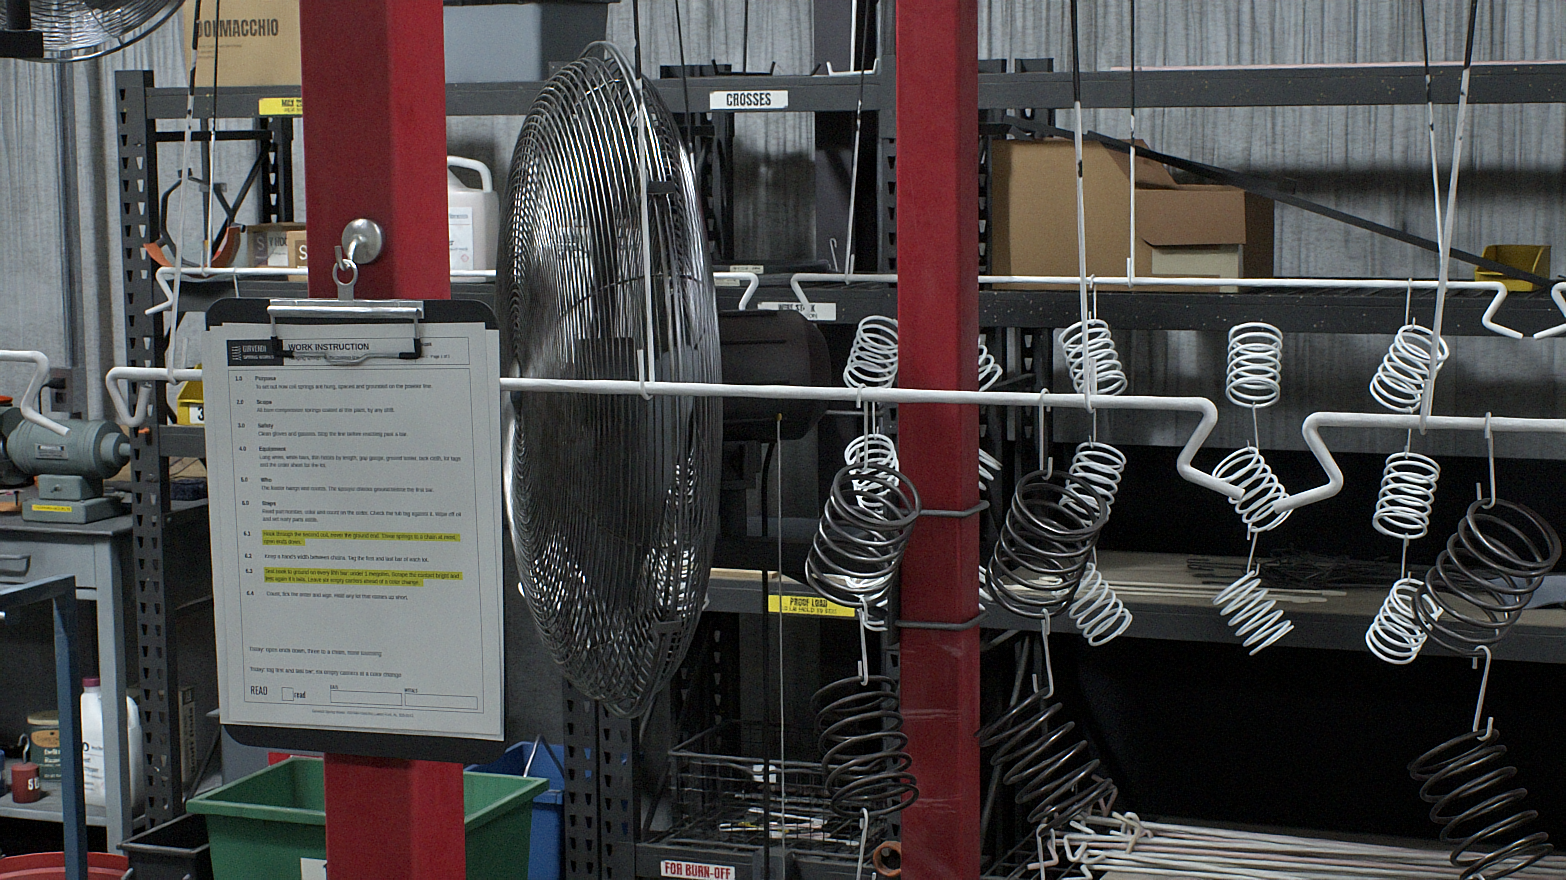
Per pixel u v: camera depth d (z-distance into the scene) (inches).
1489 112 228.56
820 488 246.75
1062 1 240.86
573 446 112.70
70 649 153.93
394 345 71.74
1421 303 198.07
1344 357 235.42
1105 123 240.85
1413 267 232.34
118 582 245.84
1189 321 204.59
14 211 285.14
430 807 75.35
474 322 70.82
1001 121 231.23
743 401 122.41
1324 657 229.82
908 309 120.00
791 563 124.39
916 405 120.40
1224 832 222.00
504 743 71.87
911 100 118.80
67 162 271.60
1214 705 234.36
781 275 221.55
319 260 73.61
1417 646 158.36
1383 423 85.56
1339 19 232.31
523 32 226.47
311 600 73.51
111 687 246.17
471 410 71.09
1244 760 234.43
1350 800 231.70
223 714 75.03
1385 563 217.52
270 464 73.55
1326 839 226.03
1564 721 223.47
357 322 72.12
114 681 245.98
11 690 292.80
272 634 74.08
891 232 214.09
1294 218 235.59
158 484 240.59
